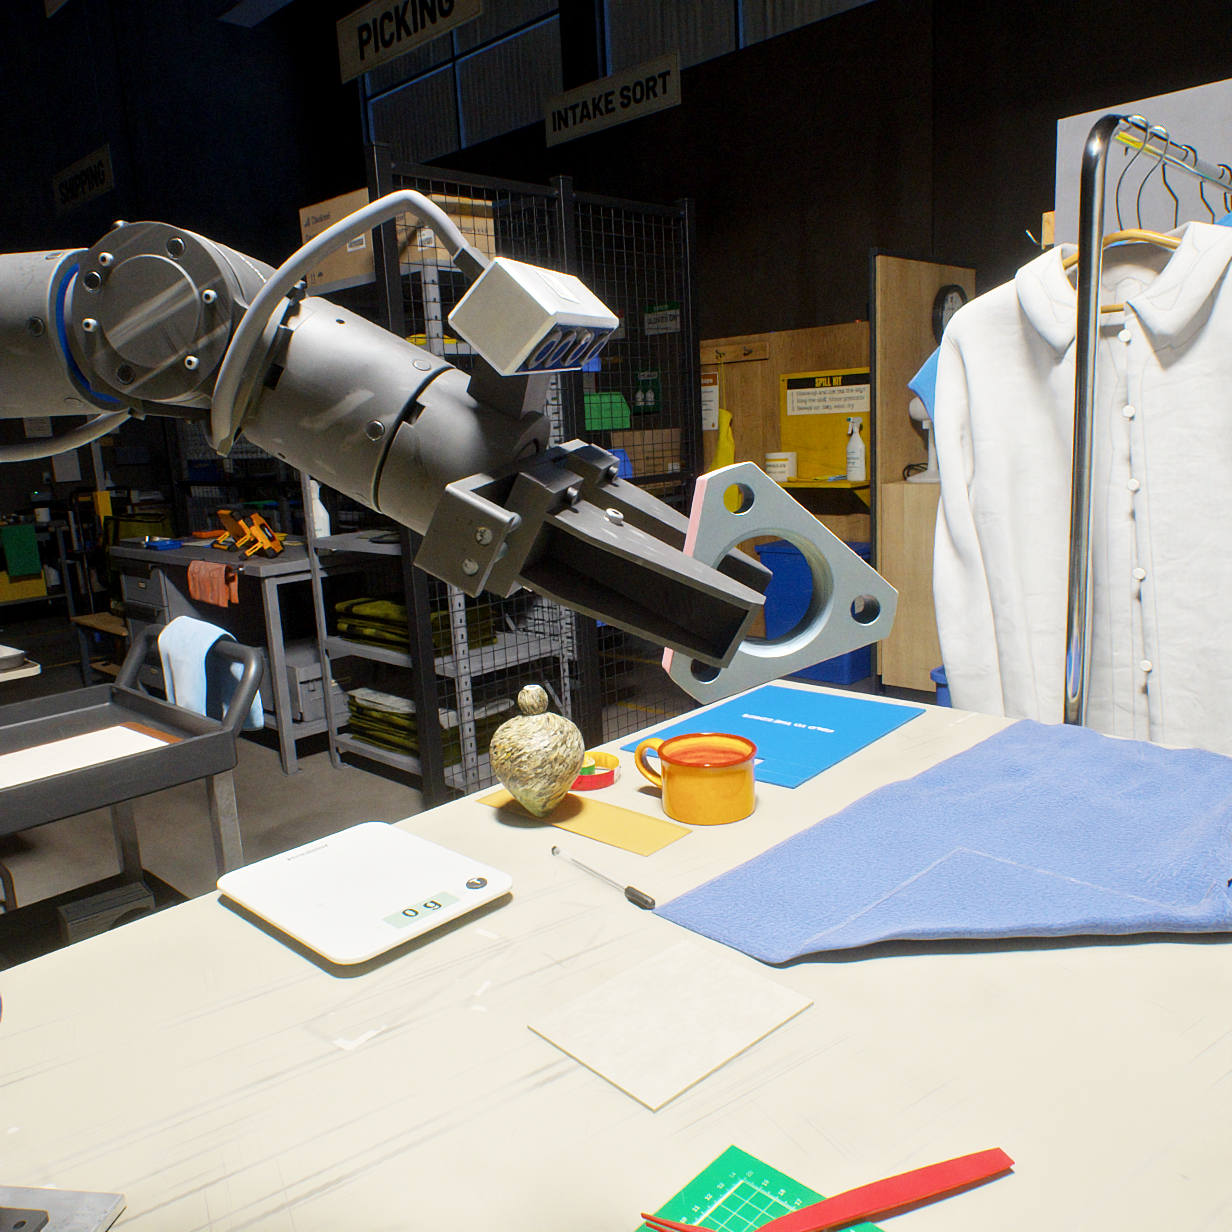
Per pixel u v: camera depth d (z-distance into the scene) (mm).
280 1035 673
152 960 780
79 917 1529
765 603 4832
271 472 10215
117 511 9317
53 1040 681
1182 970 693
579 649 3488
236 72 9943
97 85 9060
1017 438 1386
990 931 720
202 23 9666
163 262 328
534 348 298
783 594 4747
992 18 5818
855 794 1038
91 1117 601
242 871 889
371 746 3700
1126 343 1232
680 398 7883
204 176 9815
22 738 1506
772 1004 674
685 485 5455
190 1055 657
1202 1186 505
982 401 1377
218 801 1378
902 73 6234
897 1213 498
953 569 1452
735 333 7422
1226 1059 599
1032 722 1215
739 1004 676
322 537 3709
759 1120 569
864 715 1288
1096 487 1318
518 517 303
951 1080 593
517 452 335
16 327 343
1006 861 860
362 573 4689
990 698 1432
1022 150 5828
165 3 9409
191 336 330
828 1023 655
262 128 10184
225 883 867
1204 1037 620
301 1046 660
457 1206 518
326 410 330
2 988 751
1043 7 5623
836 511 4798
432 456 327
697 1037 642
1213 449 1210
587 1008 680
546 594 310
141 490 9368
